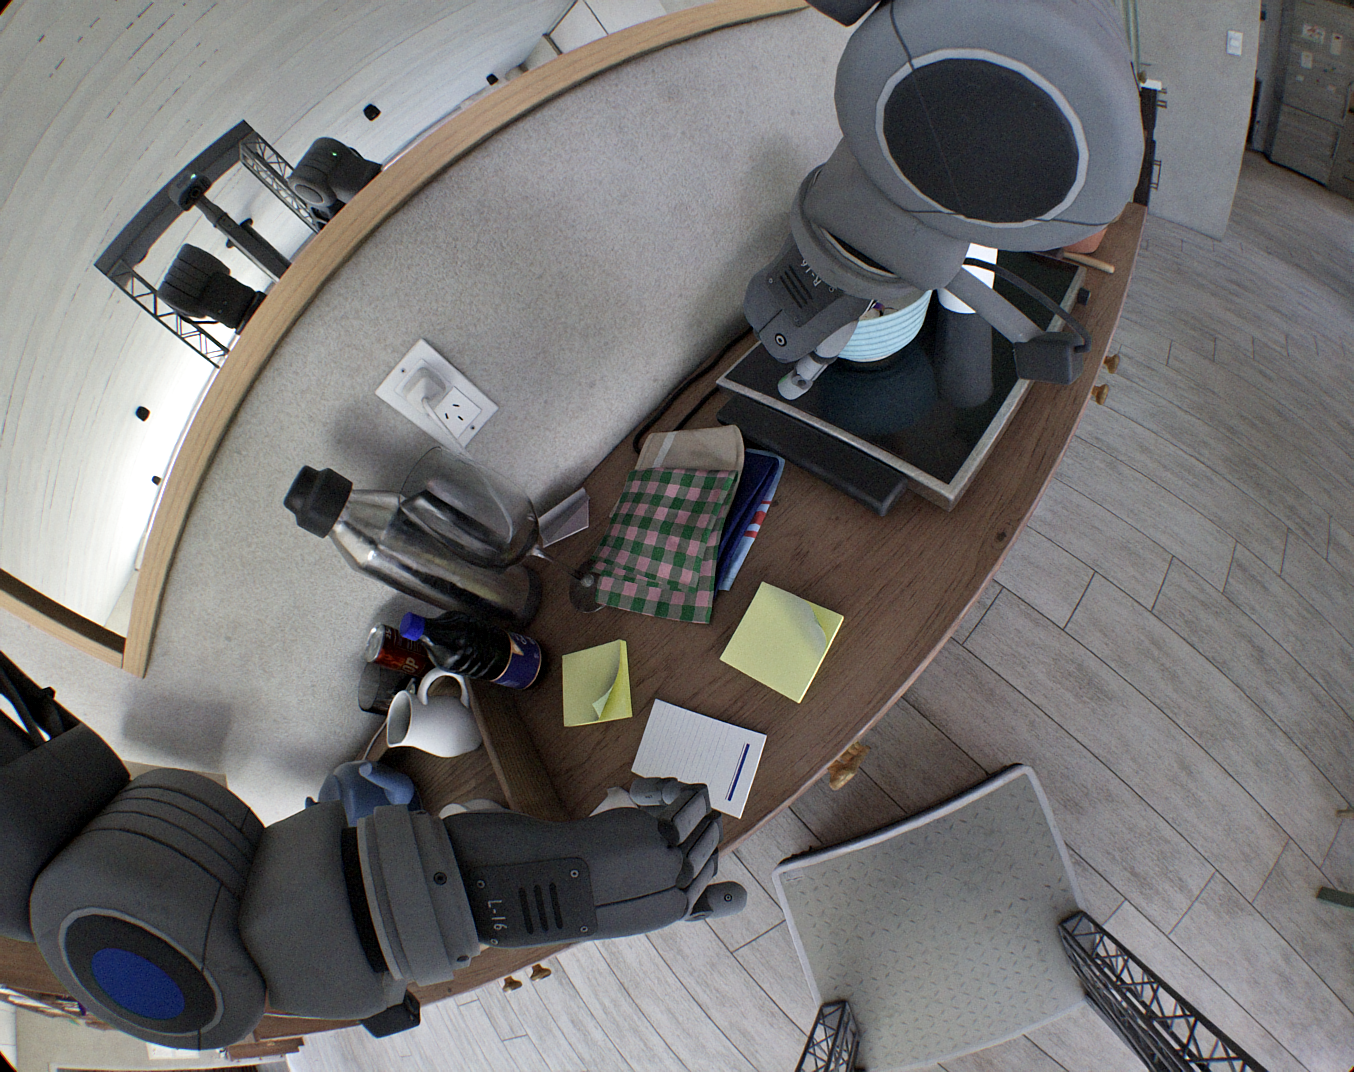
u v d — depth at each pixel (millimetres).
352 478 352
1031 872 431
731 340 541
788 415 382
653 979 731
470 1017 774
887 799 778
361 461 350
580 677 379
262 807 428
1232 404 567
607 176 330
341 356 286
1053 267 295
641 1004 690
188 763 297
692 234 424
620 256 396
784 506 376
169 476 193
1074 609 742
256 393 244
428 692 433
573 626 427
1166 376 756
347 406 314
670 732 318
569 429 489
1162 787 421
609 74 251
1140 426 779
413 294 298
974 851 513
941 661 873
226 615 302
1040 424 281
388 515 309
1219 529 537
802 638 300
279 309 209
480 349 371
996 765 689
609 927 98
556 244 350
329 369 284
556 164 296
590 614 424
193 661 280
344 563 388
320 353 270
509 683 378
